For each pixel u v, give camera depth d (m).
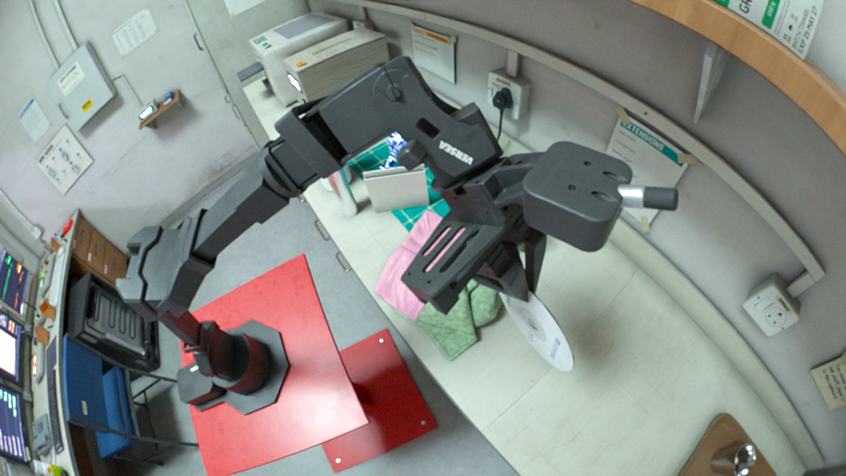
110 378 0.857
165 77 1.310
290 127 0.157
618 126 0.469
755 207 0.301
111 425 0.727
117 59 0.952
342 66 0.792
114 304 1.198
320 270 1.691
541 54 0.495
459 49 0.687
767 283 0.322
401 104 0.155
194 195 2.035
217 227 0.201
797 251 0.250
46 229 1.006
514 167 0.163
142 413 1.185
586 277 0.601
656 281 0.574
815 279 0.226
